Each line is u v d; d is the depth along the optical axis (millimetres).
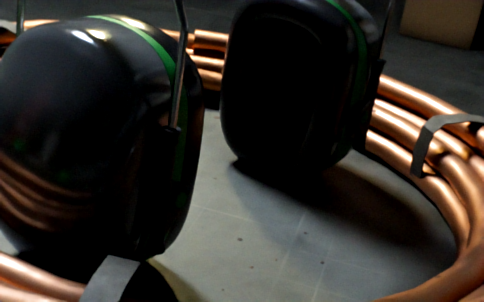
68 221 304
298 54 451
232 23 457
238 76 464
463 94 1514
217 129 530
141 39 317
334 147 449
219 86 562
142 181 309
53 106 301
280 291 364
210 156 489
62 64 304
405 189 488
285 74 460
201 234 400
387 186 488
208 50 579
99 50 301
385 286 382
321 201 455
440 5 1818
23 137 306
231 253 388
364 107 444
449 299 330
